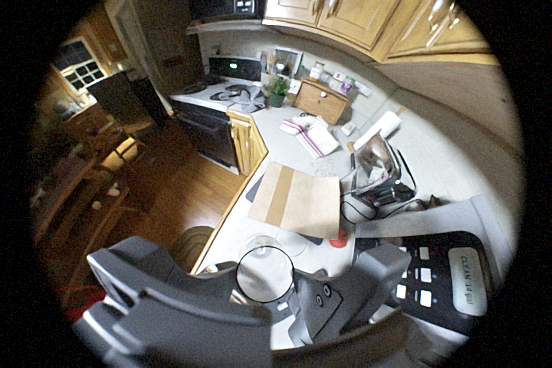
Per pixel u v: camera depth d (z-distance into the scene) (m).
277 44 0.474
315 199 0.320
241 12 0.200
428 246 0.080
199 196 1.084
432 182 0.170
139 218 0.755
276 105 0.584
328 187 0.326
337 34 0.219
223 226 0.245
